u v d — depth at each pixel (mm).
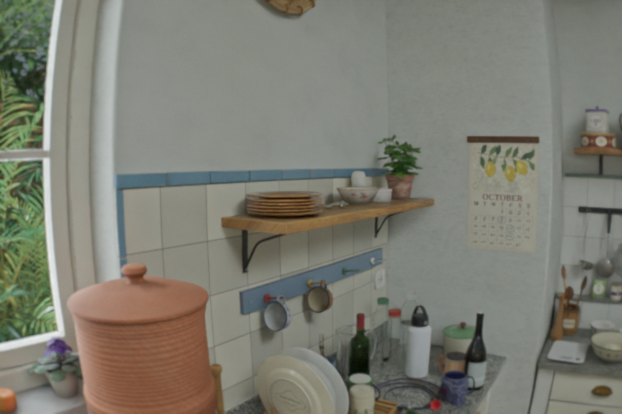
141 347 667
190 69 1107
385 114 2008
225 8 1184
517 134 1705
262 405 1371
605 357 1535
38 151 917
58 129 950
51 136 935
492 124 1761
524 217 1712
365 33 1835
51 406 802
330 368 1163
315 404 1110
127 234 976
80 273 1001
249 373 1337
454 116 1852
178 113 1088
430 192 1943
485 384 1541
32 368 828
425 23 1880
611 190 1948
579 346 1743
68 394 854
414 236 2000
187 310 717
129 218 979
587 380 1580
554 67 1797
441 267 1937
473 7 1747
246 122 1295
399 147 1746
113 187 950
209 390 783
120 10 912
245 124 1292
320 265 1631
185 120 1109
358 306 1877
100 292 719
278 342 1451
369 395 1270
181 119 1098
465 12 1770
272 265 1413
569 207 2085
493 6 1696
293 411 1157
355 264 1801
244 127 1290
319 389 1104
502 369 1796
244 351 1318
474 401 1421
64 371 868
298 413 1148
